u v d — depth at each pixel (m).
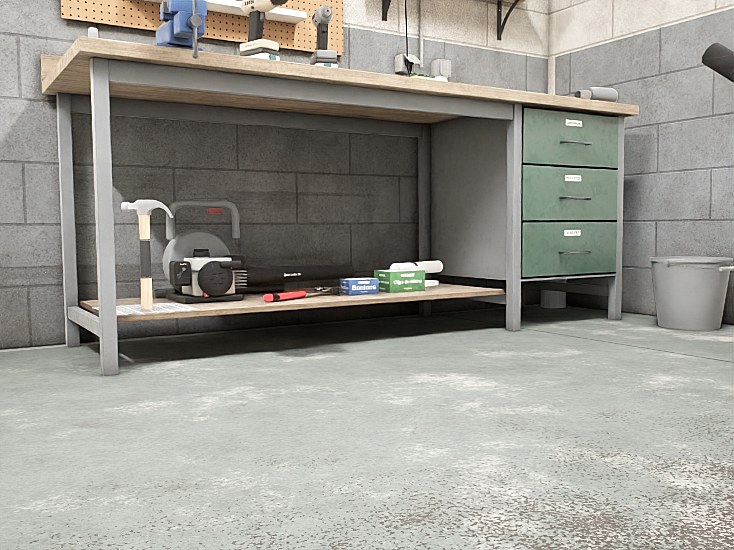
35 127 2.456
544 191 2.807
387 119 3.084
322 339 2.610
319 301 2.400
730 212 2.888
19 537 0.947
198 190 2.766
